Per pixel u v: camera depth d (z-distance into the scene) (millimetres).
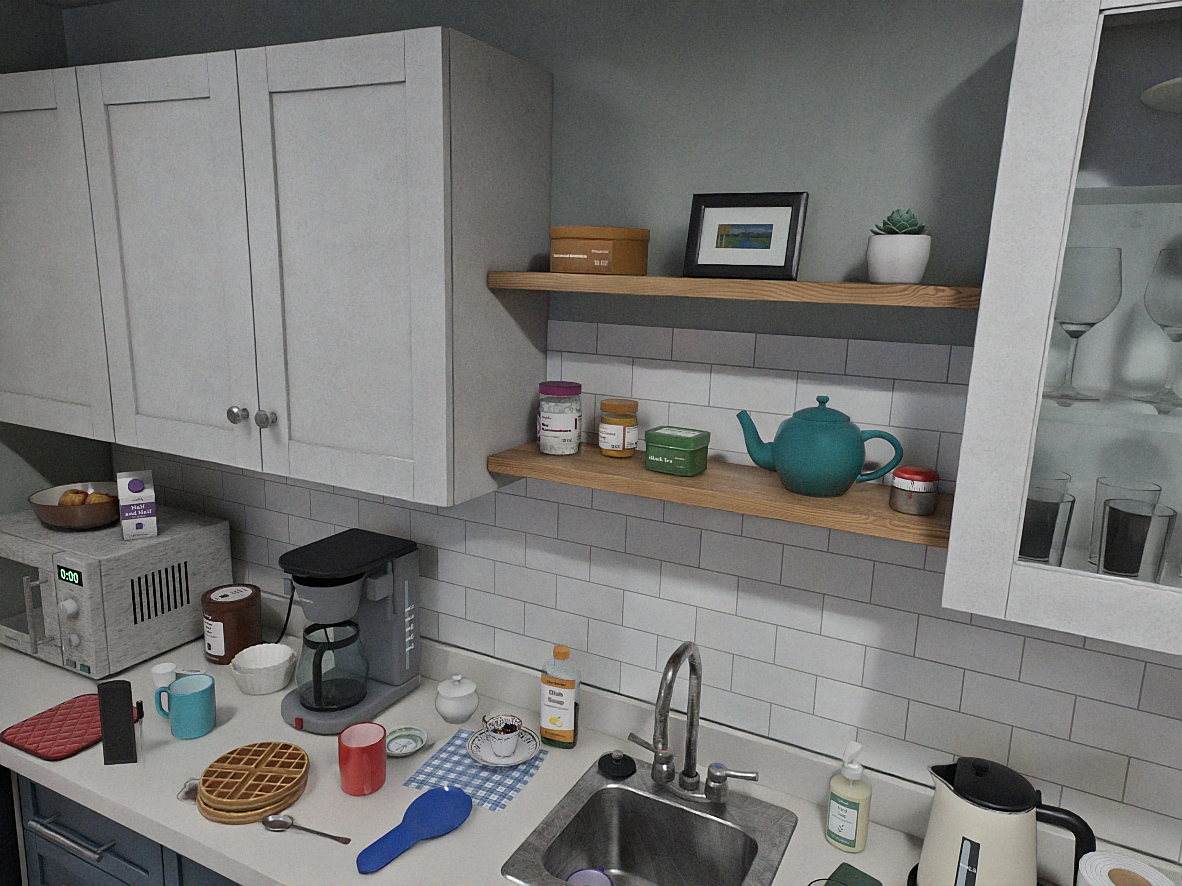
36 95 1660
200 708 1589
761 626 1471
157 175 1552
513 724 1577
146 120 1539
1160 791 1225
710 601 1510
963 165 1206
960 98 1194
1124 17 1047
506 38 1514
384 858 1284
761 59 1312
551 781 1493
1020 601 973
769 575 1447
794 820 1405
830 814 1346
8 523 1958
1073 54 861
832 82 1269
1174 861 1239
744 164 1351
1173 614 906
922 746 1374
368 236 1345
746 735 1507
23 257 1791
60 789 1492
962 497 983
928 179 1230
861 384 1318
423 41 1223
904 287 1075
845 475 1210
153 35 1934
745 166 1351
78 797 1468
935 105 1210
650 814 1462
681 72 1374
